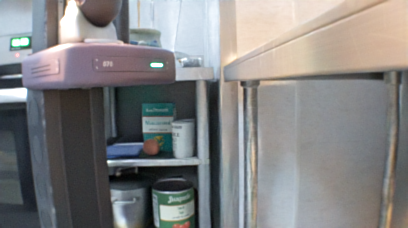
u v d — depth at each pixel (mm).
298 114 910
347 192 940
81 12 544
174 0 1513
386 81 796
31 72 577
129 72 555
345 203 943
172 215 1027
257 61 407
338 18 173
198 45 1537
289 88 904
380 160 933
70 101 666
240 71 552
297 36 248
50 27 622
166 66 638
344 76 846
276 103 907
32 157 688
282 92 905
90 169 712
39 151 648
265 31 887
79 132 687
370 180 938
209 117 1551
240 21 883
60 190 649
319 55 205
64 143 657
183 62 976
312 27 214
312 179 932
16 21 1500
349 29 160
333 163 929
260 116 910
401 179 871
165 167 1590
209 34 1367
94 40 544
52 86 527
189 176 1597
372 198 945
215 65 1099
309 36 221
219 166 1062
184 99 1560
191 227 1069
